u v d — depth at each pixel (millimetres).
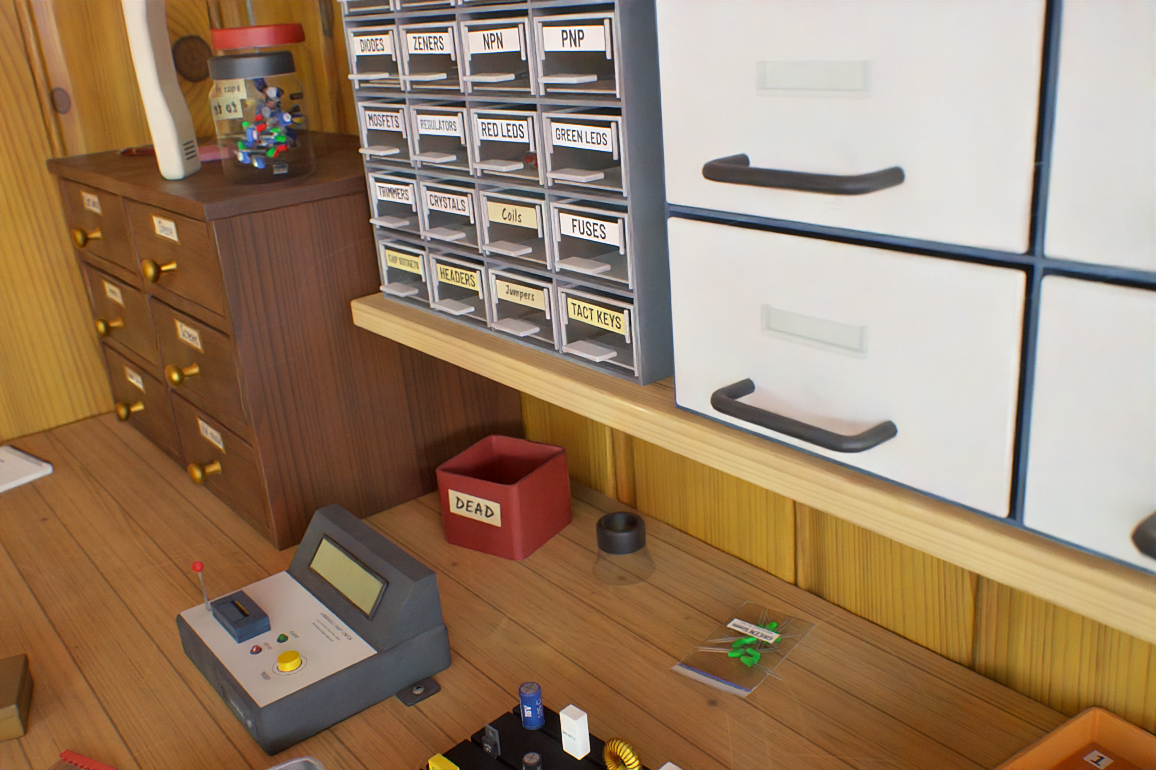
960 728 601
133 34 837
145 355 1033
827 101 421
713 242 494
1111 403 363
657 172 562
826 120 424
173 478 1023
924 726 605
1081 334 364
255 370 814
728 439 517
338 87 1115
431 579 670
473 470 877
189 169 890
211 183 845
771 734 609
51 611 804
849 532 705
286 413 839
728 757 594
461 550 843
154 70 849
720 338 509
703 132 479
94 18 1132
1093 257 353
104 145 1168
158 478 1026
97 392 1224
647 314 581
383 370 885
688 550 814
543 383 634
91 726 667
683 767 589
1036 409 386
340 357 857
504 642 717
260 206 781
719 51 458
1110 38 330
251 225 786
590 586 776
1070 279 364
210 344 856
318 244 823
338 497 886
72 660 739
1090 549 390
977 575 637
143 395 1086
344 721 651
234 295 790
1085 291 359
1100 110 338
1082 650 589
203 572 843
